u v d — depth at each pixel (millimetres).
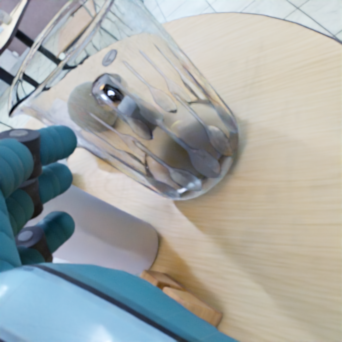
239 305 172
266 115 221
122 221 205
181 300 159
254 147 216
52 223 101
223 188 217
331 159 175
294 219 174
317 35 223
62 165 104
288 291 158
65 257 182
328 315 140
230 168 221
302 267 159
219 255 195
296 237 169
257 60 253
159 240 233
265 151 208
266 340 153
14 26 1669
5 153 69
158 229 239
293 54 230
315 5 1247
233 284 180
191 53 322
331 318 139
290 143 198
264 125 218
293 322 149
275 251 173
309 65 216
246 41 273
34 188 91
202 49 312
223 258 192
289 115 208
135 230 212
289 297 156
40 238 93
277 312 157
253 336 158
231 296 177
